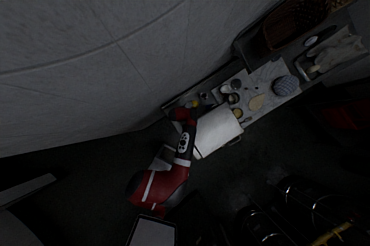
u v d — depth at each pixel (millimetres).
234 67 1036
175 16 241
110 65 248
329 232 1425
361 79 1818
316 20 610
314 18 560
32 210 1588
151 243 514
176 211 1705
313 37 1062
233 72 1035
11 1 147
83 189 1658
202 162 1891
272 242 1538
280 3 554
